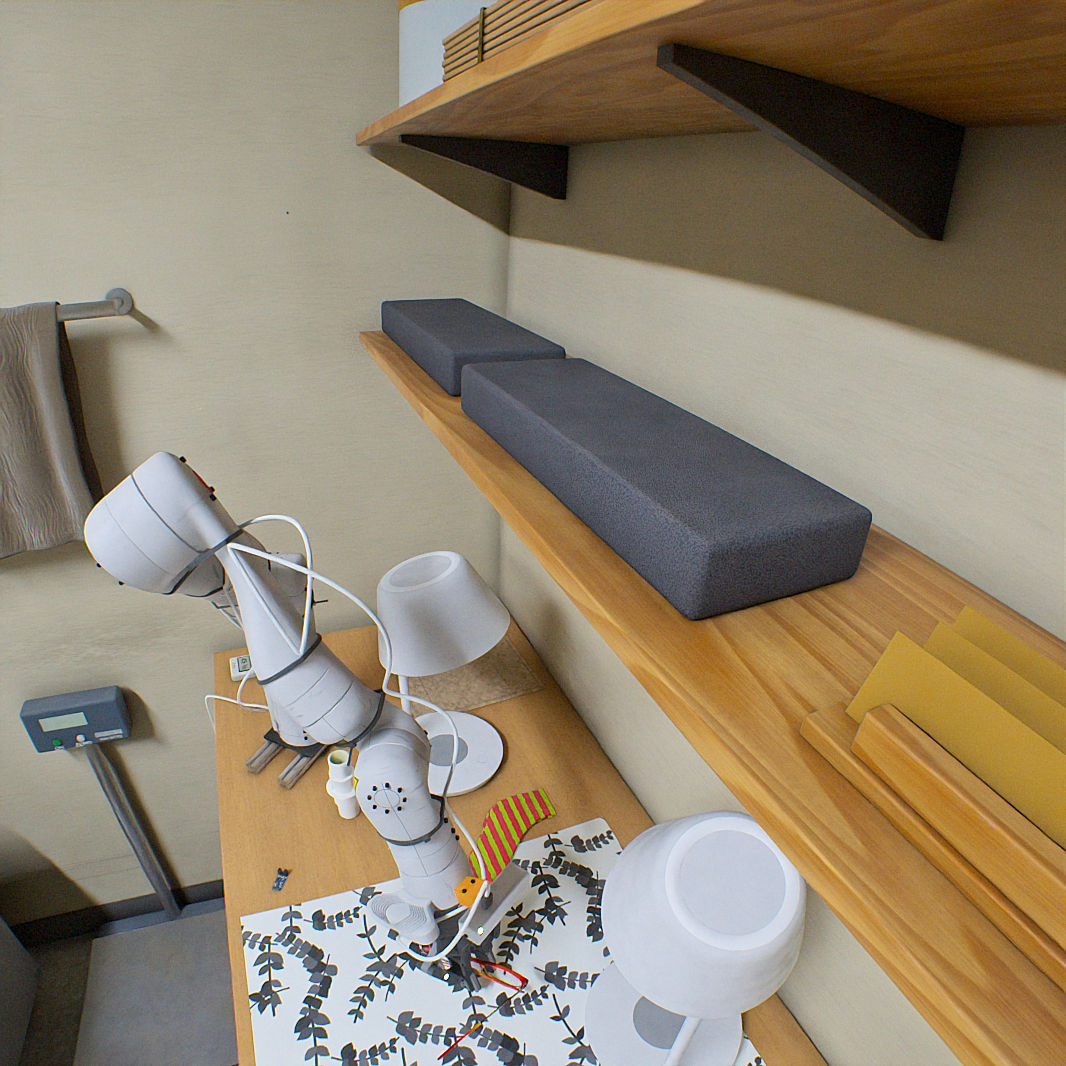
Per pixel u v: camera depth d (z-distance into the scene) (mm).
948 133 386
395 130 757
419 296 1151
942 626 300
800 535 395
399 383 847
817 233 536
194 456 1105
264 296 1039
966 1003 188
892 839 252
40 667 1134
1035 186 359
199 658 1279
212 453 1117
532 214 1061
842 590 434
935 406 463
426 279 1142
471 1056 649
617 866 598
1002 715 243
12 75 752
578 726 1161
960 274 421
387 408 1222
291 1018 665
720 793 806
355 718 576
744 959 464
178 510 499
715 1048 653
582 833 952
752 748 301
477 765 1042
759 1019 698
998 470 422
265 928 764
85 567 1098
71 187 839
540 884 869
